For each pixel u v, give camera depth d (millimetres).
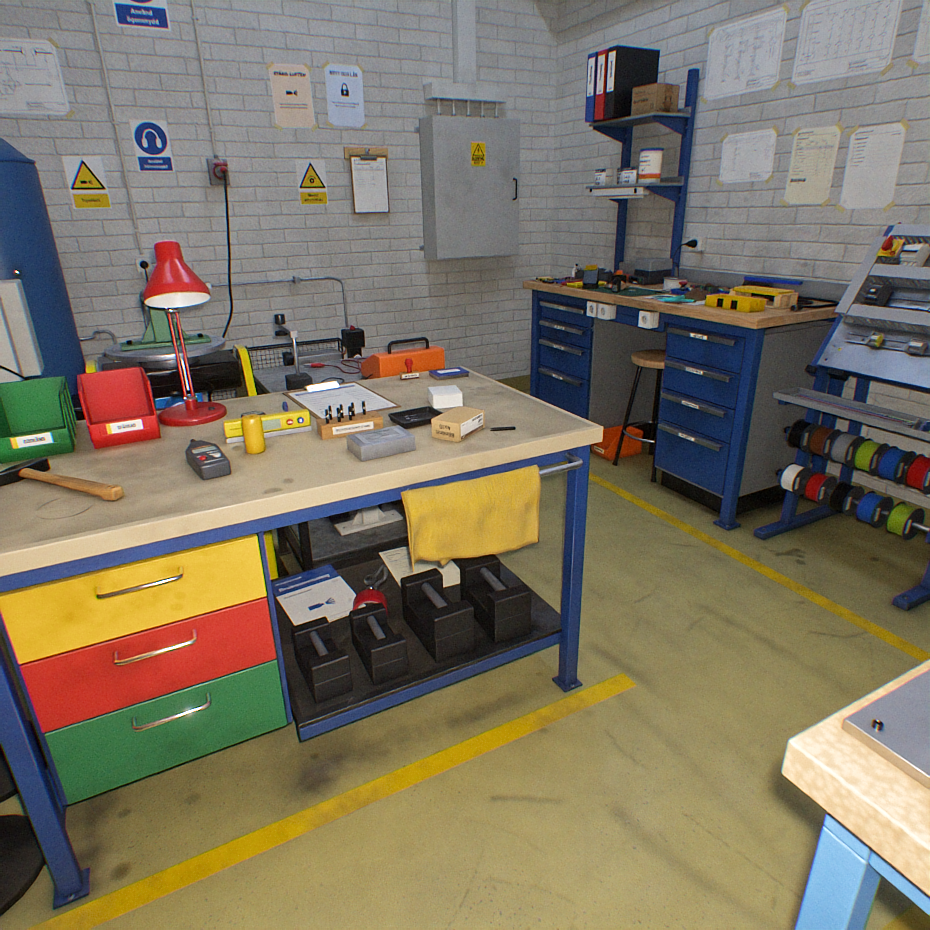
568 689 1832
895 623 2096
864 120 2557
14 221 2688
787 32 2763
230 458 1401
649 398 3668
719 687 1836
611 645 2019
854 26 2523
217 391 3698
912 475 2093
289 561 2538
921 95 2368
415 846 1397
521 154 4209
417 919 1254
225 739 1384
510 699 1807
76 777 1252
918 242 2286
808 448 2409
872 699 583
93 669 1198
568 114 4112
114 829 1450
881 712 553
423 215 4014
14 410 1563
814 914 592
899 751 513
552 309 3579
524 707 1777
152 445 1488
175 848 1404
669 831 1419
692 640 2035
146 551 1154
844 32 2560
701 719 1724
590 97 3397
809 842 1389
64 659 1167
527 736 1680
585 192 4110
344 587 1997
